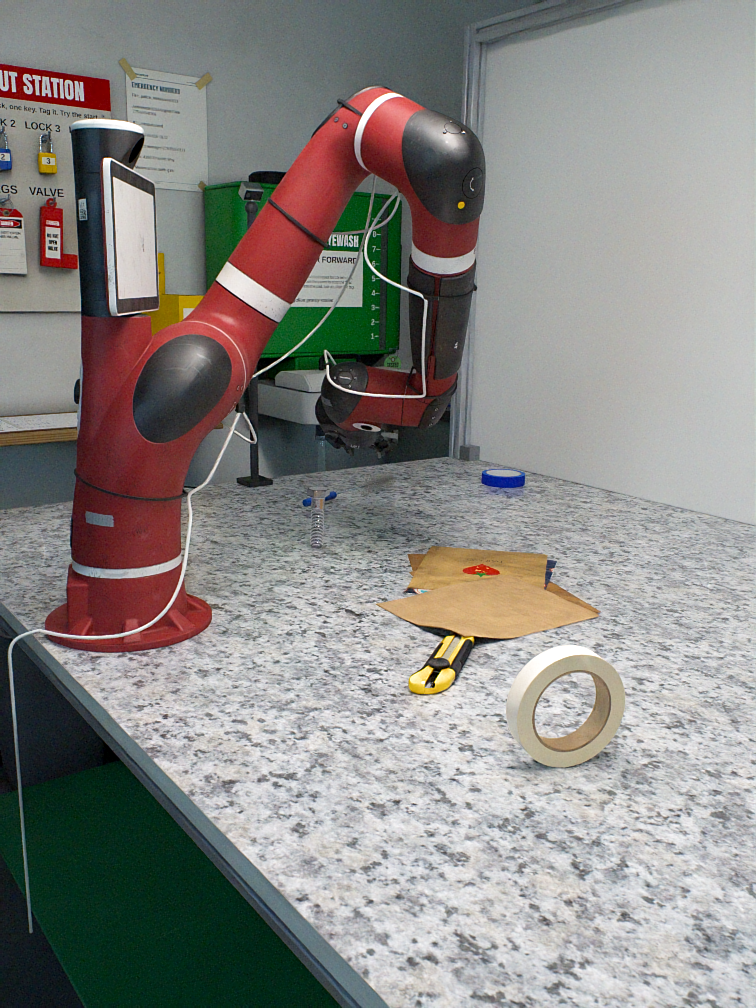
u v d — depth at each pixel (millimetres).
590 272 2025
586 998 584
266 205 1261
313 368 2498
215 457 2632
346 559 1505
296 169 1240
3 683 2190
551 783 837
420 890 685
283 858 720
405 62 2749
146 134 2335
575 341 2084
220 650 1123
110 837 1742
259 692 1010
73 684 1044
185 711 962
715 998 587
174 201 2415
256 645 1141
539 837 755
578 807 799
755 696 1026
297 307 2436
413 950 623
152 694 1000
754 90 1673
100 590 1130
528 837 754
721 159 1741
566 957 620
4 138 2131
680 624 1243
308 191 1239
